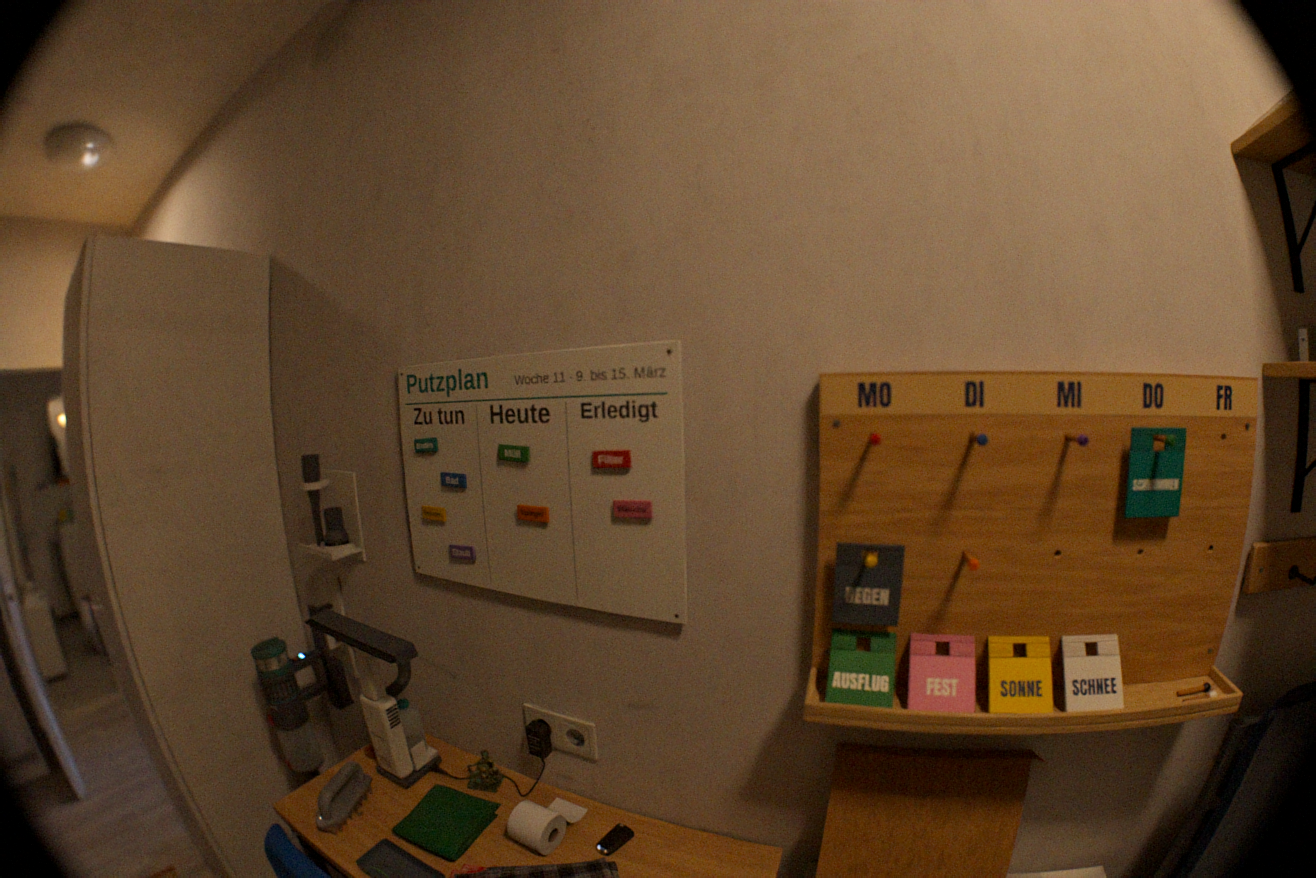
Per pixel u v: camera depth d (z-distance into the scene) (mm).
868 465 552
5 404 2046
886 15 489
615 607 718
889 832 533
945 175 498
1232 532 360
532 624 805
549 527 750
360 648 723
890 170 524
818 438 595
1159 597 411
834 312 572
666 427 657
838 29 518
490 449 781
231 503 983
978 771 517
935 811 520
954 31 458
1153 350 416
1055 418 460
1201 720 385
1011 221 474
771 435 618
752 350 617
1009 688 457
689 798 722
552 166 704
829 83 535
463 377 790
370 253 888
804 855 649
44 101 657
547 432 733
